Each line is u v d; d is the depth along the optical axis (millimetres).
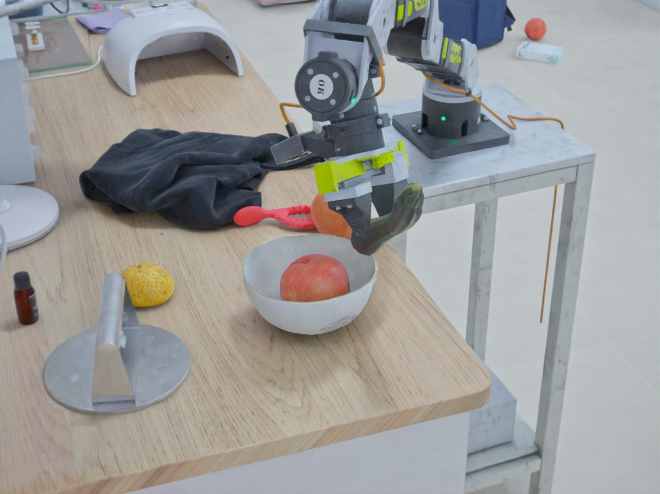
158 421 1190
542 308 2045
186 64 2058
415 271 2855
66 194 1628
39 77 2002
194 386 1241
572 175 1743
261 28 4394
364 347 1301
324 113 1172
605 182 3264
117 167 1652
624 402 2399
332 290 1289
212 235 1524
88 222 1557
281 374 1258
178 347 1294
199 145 1718
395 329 1331
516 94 3820
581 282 2805
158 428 1180
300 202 1603
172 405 1212
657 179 3278
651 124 3605
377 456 1242
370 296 1319
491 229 2093
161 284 1369
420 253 2931
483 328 2211
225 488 1190
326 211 1469
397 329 1331
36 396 1227
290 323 1268
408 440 1246
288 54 4153
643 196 3189
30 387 1241
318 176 1183
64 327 1340
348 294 1255
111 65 1984
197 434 1171
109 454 1145
